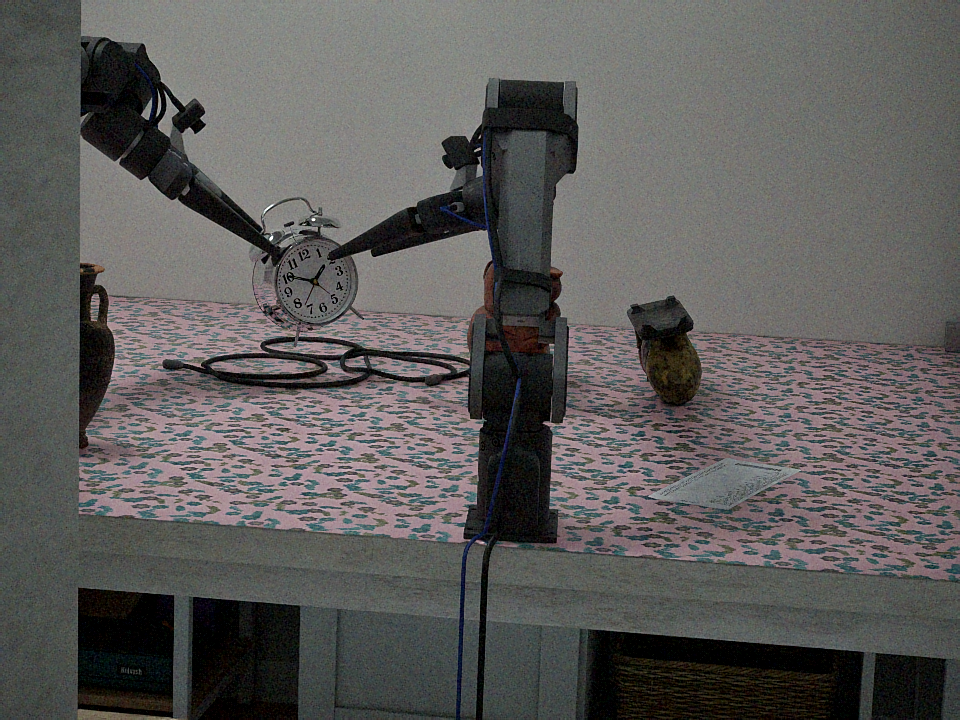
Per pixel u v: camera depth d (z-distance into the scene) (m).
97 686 3.581
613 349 2.835
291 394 2.467
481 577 1.823
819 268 2.956
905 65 2.893
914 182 2.917
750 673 3.436
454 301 3.040
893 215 2.929
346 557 1.884
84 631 3.634
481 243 3.020
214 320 2.940
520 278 1.916
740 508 2.023
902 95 2.900
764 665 3.573
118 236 3.098
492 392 1.887
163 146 2.427
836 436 2.354
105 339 2.134
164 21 3.034
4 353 0.808
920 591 1.813
